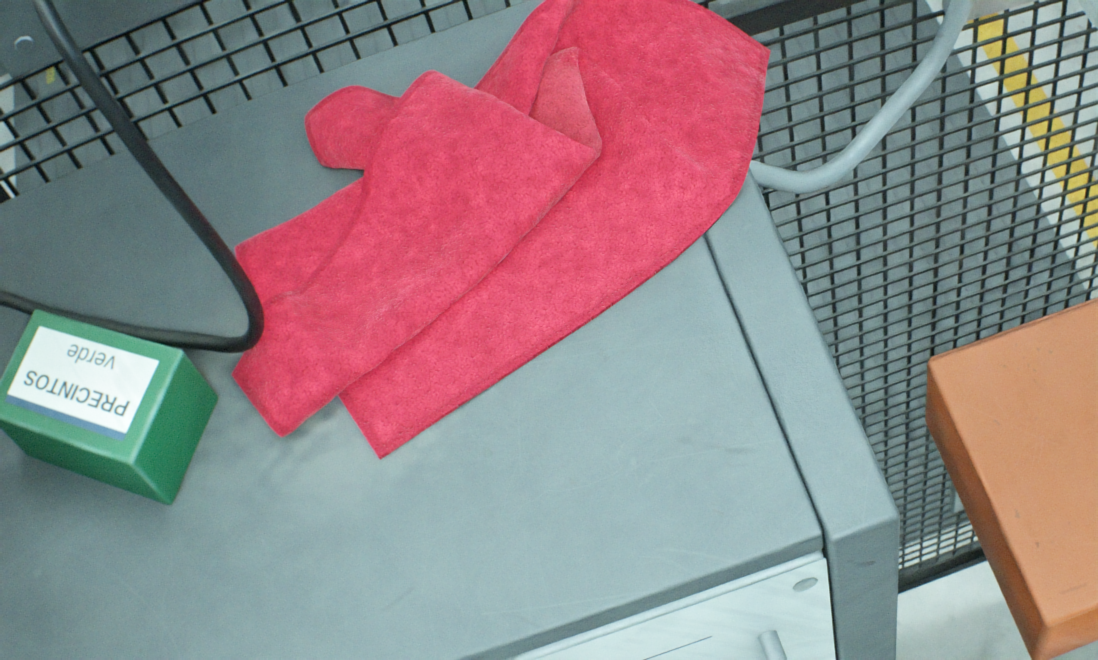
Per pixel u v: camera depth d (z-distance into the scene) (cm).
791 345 58.4
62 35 44.1
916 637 181.0
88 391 55.1
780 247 60.5
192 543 56.2
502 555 55.1
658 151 61.3
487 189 60.4
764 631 60.5
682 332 59.0
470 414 58.0
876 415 194.9
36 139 230.2
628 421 57.3
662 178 61.2
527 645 54.1
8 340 61.5
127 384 55.1
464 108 61.8
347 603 54.6
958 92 94.6
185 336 59.9
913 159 99.6
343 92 63.8
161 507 57.0
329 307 59.7
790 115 91.3
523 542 55.3
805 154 215.2
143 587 55.4
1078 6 225.5
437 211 61.1
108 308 61.8
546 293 60.0
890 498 55.1
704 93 64.1
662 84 64.5
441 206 61.0
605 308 59.5
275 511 56.6
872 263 205.8
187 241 63.1
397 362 59.0
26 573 56.0
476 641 53.6
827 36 225.3
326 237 61.8
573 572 54.6
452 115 61.8
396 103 62.4
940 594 183.3
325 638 54.0
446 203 61.0
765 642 60.4
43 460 58.1
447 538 55.6
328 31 234.4
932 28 224.9
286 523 56.3
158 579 55.5
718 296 59.6
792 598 58.4
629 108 62.2
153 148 65.8
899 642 180.8
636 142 61.6
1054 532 108.6
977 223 108.7
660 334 59.0
